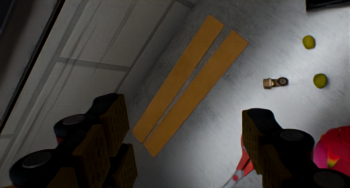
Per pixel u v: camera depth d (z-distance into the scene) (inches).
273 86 21.23
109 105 4.54
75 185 2.97
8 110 7.80
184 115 26.10
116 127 4.51
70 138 3.63
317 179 3.05
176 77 26.65
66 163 3.13
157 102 27.82
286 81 20.87
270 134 4.22
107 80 26.64
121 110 4.82
